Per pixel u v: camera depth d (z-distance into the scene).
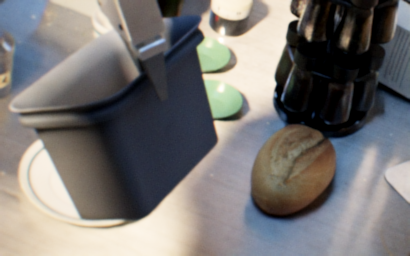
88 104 1.025
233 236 1.421
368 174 1.570
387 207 1.524
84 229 1.376
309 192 1.452
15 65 1.598
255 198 1.455
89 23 1.714
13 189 1.403
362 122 1.641
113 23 1.049
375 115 1.679
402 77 1.702
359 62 1.562
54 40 1.663
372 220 1.497
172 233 1.403
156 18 1.017
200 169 1.508
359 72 1.582
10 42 1.504
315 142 1.488
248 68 1.707
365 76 1.582
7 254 1.315
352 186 1.543
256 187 1.450
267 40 1.774
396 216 1.513
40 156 1.445
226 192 1.483
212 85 1.631
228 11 1.729
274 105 1.637
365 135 1.637
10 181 1.413
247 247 1.411
